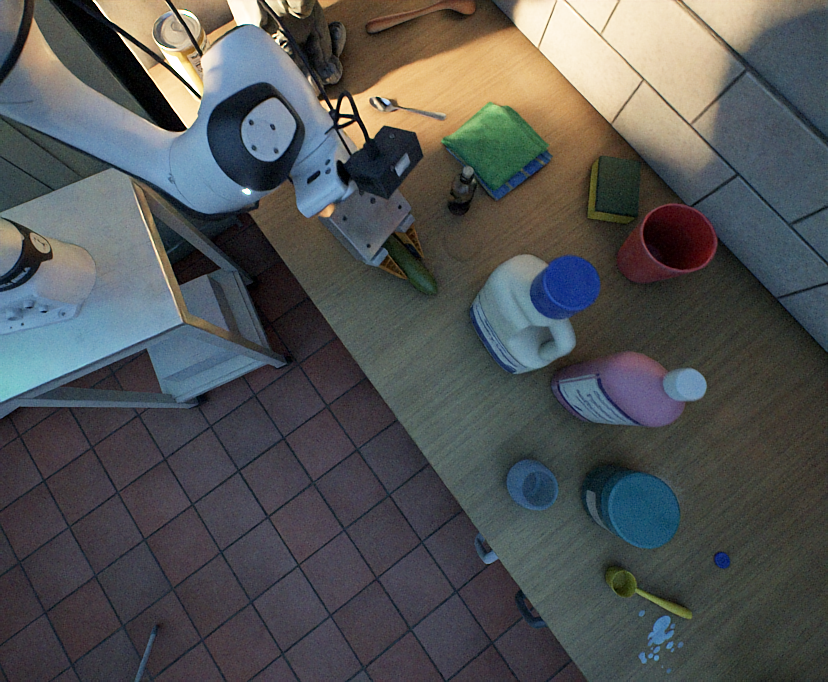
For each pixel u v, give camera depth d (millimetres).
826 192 501
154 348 1221
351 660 1345
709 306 643
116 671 1342
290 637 1359
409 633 1360
